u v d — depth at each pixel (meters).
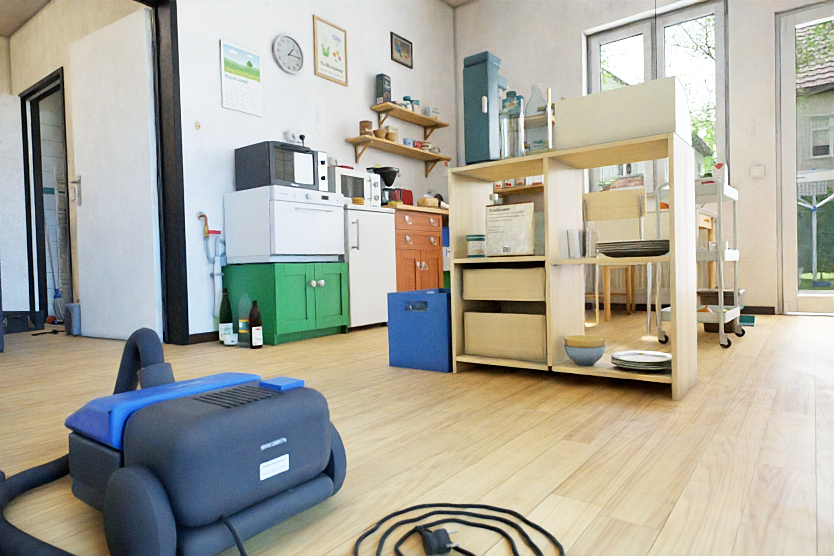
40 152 4.748
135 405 0.820
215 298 3.166
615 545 0.779
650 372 1.663
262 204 2.980
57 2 4.086
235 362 2.427
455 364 2.044
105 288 3.426
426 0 5.010
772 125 3.795
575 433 1.292
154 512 0.664
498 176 2.152
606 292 3.661
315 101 3.877
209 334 3.172
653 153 1.775
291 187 3.178
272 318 2.935
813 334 2.820
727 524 0.833
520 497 0.946
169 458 0.693
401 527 0.849
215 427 0.716
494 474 1.053
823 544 0.770
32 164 4.689
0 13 4.337
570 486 0.987
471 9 5.269
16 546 0.757
